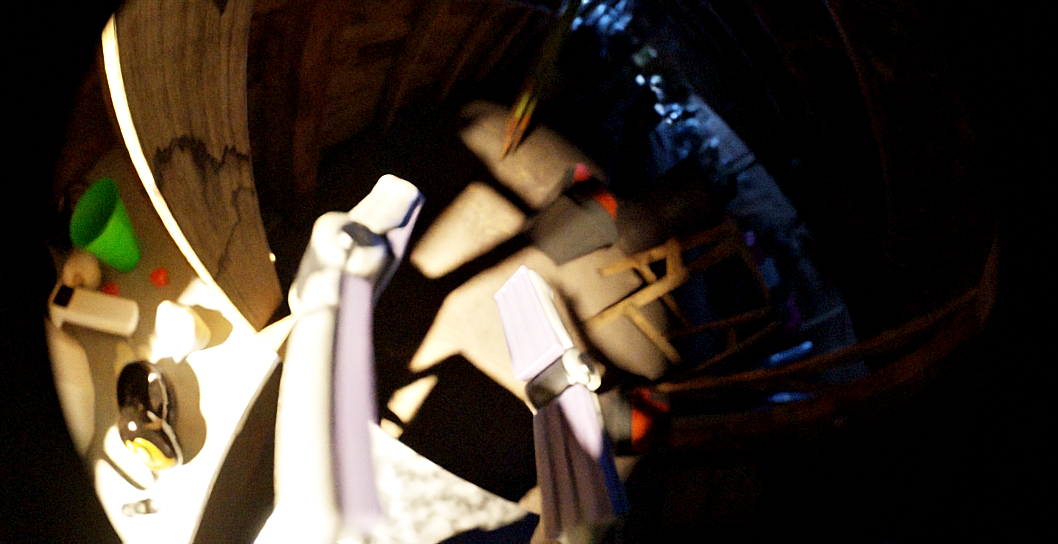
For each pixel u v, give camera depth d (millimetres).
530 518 380
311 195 851
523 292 85
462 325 1217
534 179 2026
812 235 4785
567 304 1678
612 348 1767
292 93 458
